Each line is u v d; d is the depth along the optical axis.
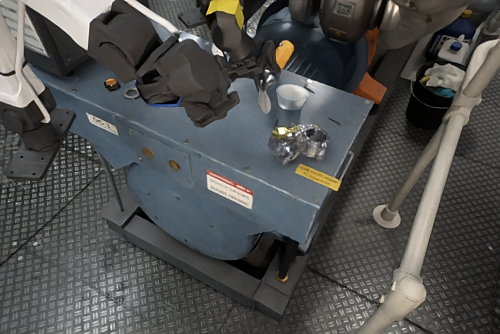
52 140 0.830
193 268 1.471
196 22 1.158
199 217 1.185
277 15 1.675
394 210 1.709
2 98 0.707
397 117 2.205
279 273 1.378
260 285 1.407
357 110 0.969
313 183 0.822
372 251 1.679
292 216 0.865
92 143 1.181
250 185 0.859
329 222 1.758
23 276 1.556
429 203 0.991
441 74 1.966
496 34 2.702
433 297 1.572
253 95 0.989
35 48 0.911
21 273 1.563
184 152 0.899
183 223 1.283
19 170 0.797
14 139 1.979
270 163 0.851
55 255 1.611
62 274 1.564
